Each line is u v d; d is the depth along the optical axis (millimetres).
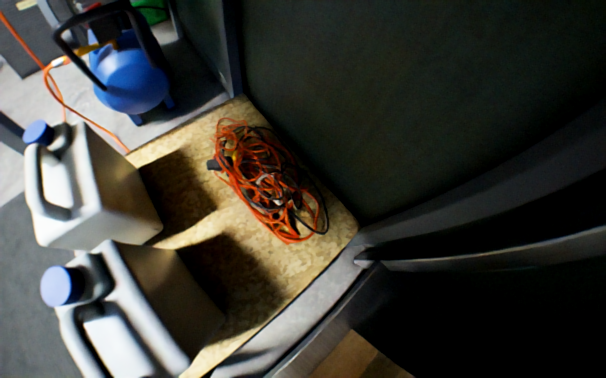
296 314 449
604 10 74
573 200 139
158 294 179
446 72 193
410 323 339
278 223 440
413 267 321
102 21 327
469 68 174
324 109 381
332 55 297
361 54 260
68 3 548
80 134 219
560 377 203
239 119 569
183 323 175
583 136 93
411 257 321
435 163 259
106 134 563
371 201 427
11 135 166
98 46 367
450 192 236
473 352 305
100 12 248
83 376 172
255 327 303
